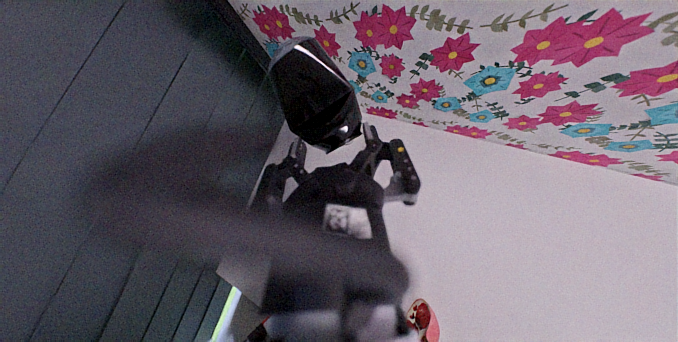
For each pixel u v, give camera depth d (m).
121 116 0.551
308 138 0.175
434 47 0.263
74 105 0.463
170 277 0.853
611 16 0.163
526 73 0.246
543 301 0.342
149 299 0.793
